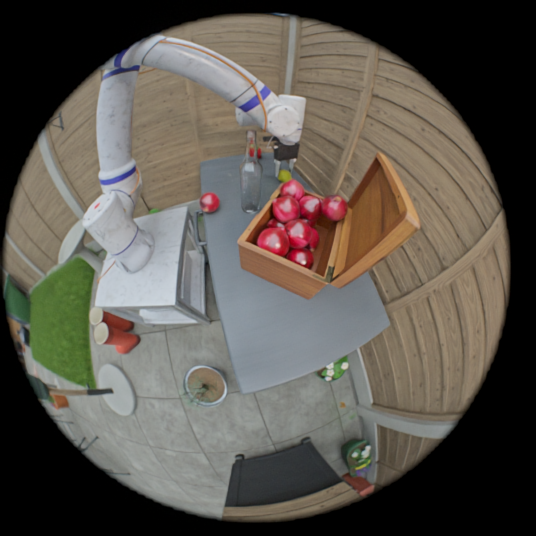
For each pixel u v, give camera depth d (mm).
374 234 228
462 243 143
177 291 498
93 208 290
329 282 311
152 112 465
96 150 440
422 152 175
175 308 503
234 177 692
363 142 376
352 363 742
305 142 711
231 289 429
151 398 626
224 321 387
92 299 894
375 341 571
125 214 381
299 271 324
